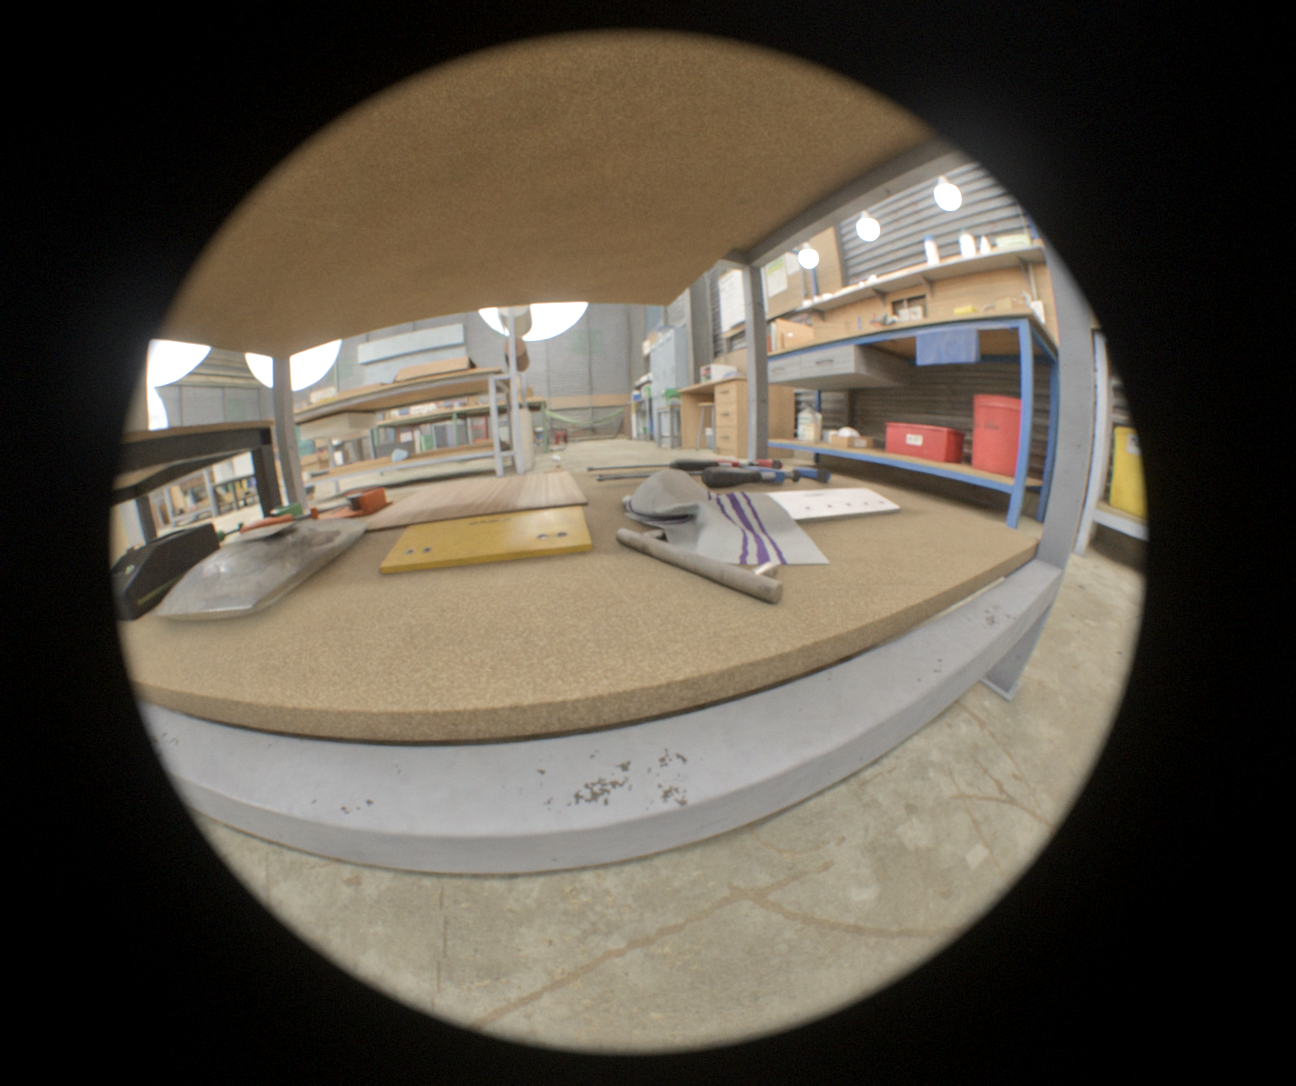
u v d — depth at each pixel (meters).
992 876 0.078
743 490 0.461
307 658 0.119
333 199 0.141
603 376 8.735
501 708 0.108
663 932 0.127
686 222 0.313
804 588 0.180
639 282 0.517
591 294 0.565
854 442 1.740
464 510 0.395
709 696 0.128
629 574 0.212
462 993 0.070
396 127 0.094
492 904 0.140
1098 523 0.599
